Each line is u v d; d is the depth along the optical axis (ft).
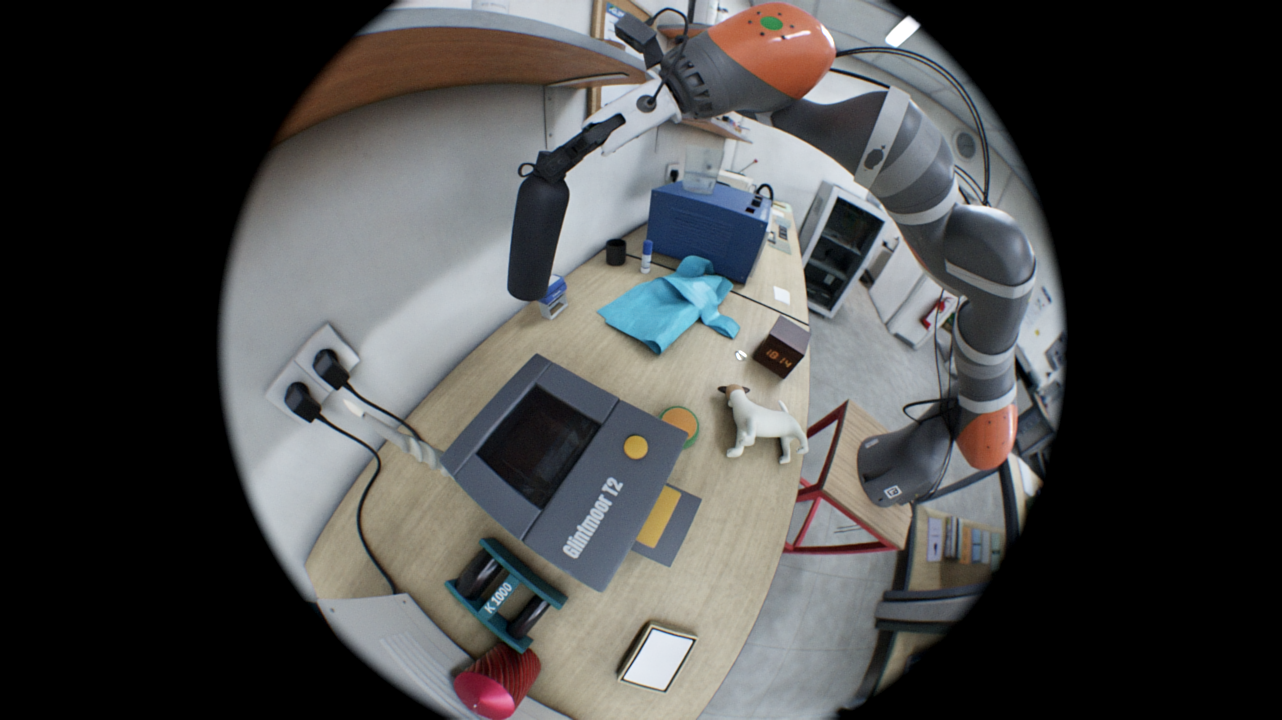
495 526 0.813
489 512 0.510
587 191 1.869
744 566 0.776
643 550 0.670
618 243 2.268
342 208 0.429
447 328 1.244
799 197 6.298
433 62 0.256
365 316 0.718
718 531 0.900
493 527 0.807
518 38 0.298
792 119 0.678
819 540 2.783
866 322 7.333
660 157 2.641
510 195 1.245
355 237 0.543
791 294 2.278
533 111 1.000
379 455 0.859
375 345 0.810
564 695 0.292
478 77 0.529
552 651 0.457
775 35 0.298
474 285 1.322
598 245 2.433
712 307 1.850
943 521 1.869
